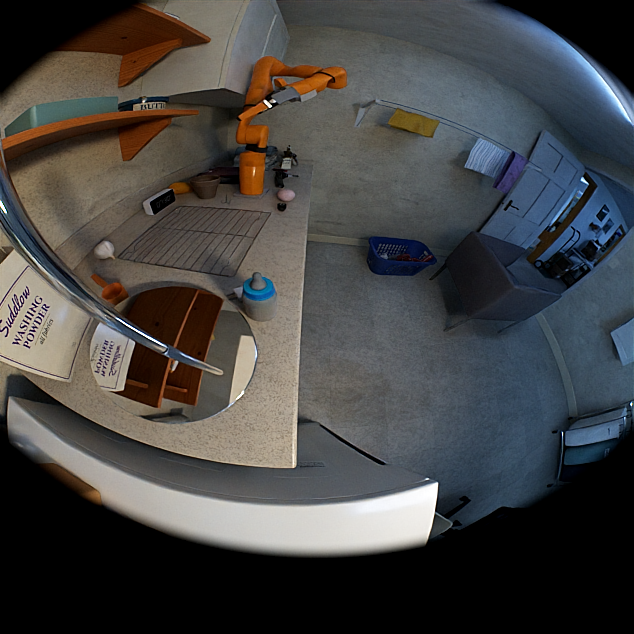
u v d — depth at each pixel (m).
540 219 1.488
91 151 0.276
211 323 0.293
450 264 1.492
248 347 0.273
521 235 1.717
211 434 0.163
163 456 0.123
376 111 0.987
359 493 0.080
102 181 0.374
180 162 0.760
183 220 0.562
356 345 1.196
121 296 0.293
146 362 0.212
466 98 0.758
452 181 1.413
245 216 0.618
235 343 0.274
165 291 0.323
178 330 0.270
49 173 0.180
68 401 0.103
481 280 1.091
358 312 1.412
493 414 0.720
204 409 0.179
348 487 0.101
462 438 0.605
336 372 1.031
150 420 0.138
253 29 0.185
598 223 1.580
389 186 1.512
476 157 1.021
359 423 0.765
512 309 0.976
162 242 0.468
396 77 0.725
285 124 1.091
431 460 0.498
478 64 0.416
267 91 0.447
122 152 0.390
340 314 1.380
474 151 0.994
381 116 1.017
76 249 0.332
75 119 0.089
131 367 0.196
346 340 1.219
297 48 0.547
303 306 1.395
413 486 0.077
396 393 0.932
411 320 1.400
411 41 0.399
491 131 0.948
